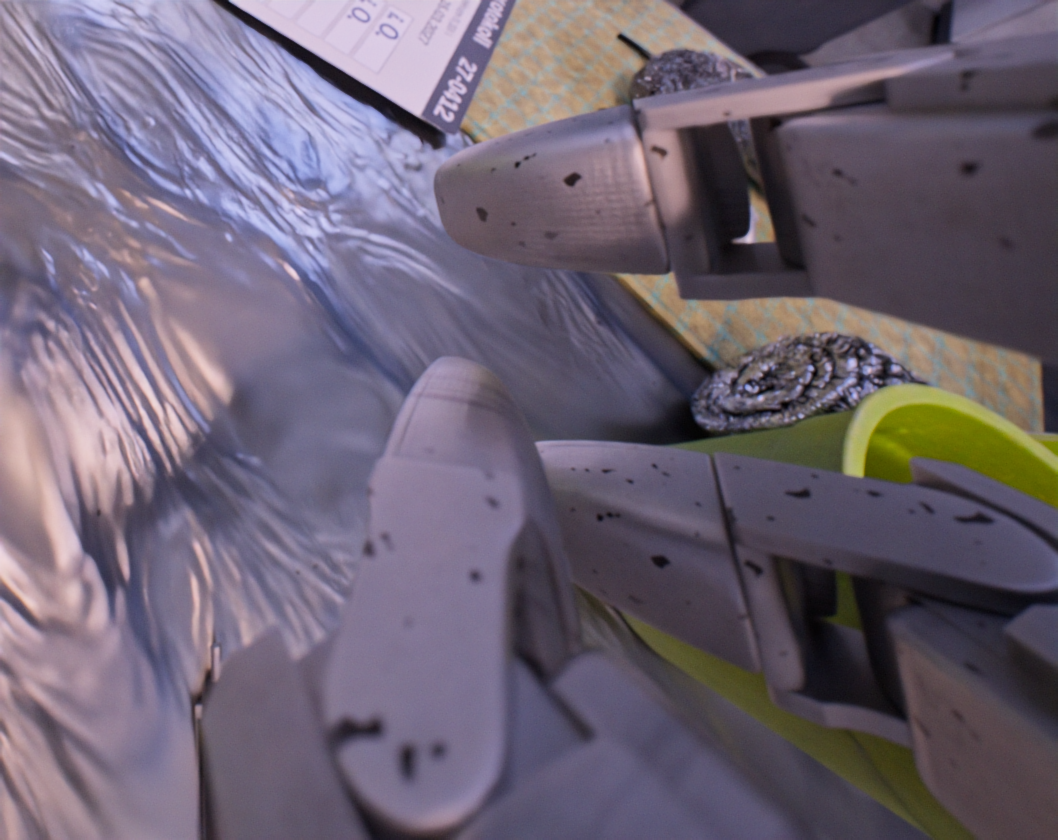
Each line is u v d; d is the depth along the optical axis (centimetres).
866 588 5.9
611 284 27.0
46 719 14.4
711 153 6.7
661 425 23.4
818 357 21.2
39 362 19.0
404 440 5.3
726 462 7.1
